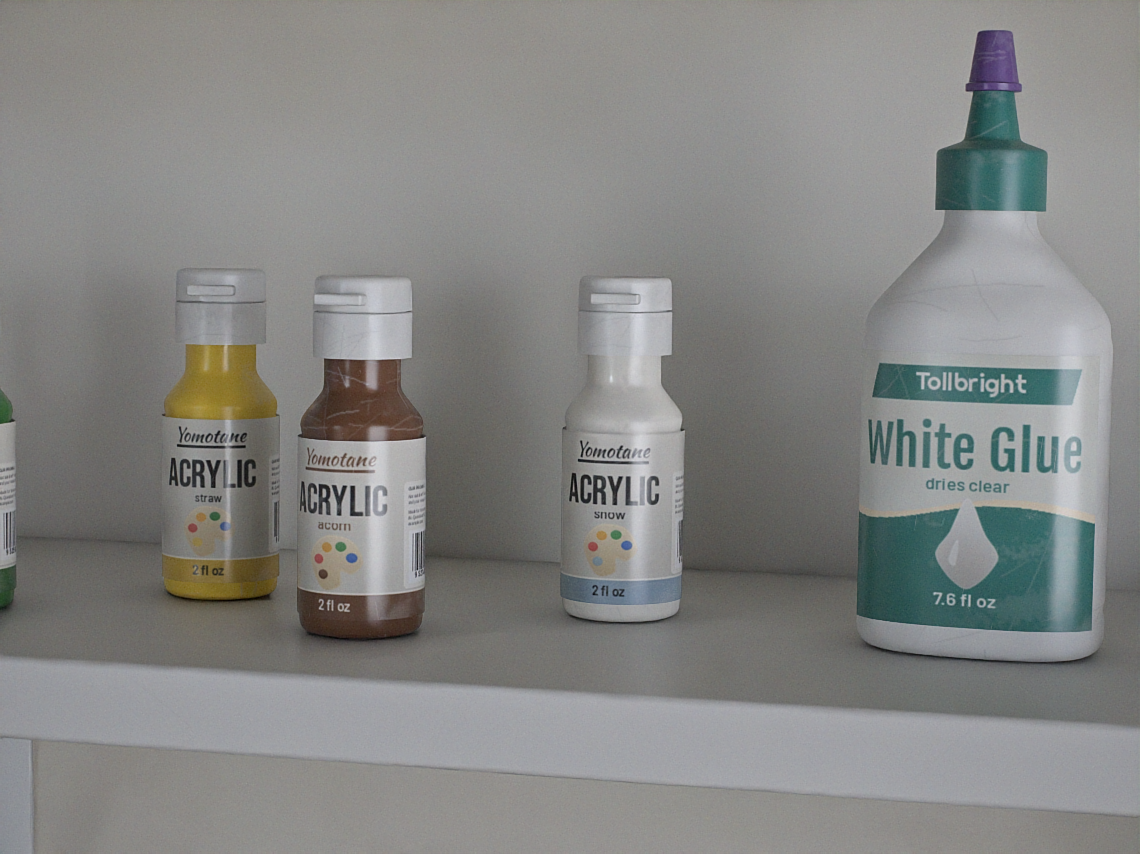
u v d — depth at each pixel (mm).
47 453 876
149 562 816
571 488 708
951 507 649
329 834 861
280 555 837
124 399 867
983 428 645
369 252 841
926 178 792
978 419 645
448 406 838
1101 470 649
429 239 835
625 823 834
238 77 848
